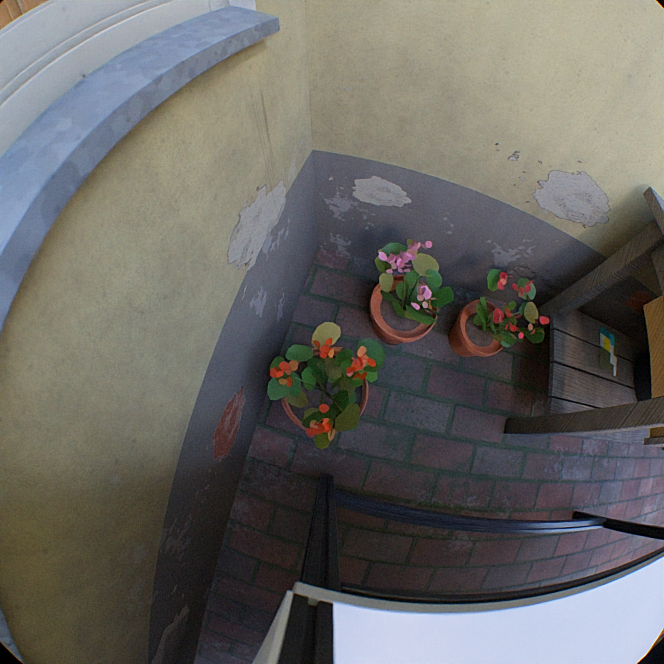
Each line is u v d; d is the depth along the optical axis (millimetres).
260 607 635
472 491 801
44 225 101
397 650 133
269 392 594
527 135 407
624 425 340
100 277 195
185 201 286
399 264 706
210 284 409
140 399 290
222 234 399
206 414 498
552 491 763
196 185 294
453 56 319
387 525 773
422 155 585
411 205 764
